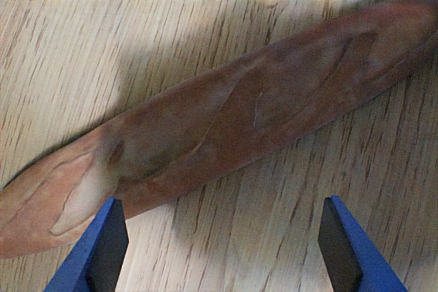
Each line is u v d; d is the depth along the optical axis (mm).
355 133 199
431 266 186
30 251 178
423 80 201
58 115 212
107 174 171
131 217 185
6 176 209
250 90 171
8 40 222
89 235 92
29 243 174
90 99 212
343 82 172
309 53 173
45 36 221
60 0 224
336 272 95
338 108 178
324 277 189
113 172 171
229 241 196
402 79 202
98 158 173
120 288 196
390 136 198
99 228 95
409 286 185
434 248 187
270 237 194
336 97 174
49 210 170
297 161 199
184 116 172
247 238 195
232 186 200
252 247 194
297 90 173
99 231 94
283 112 173
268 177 199
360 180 195
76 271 80
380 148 197
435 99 199
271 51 178
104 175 171
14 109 215
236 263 194
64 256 200
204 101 175
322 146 200
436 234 188
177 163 170
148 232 199
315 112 174
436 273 185
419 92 200
